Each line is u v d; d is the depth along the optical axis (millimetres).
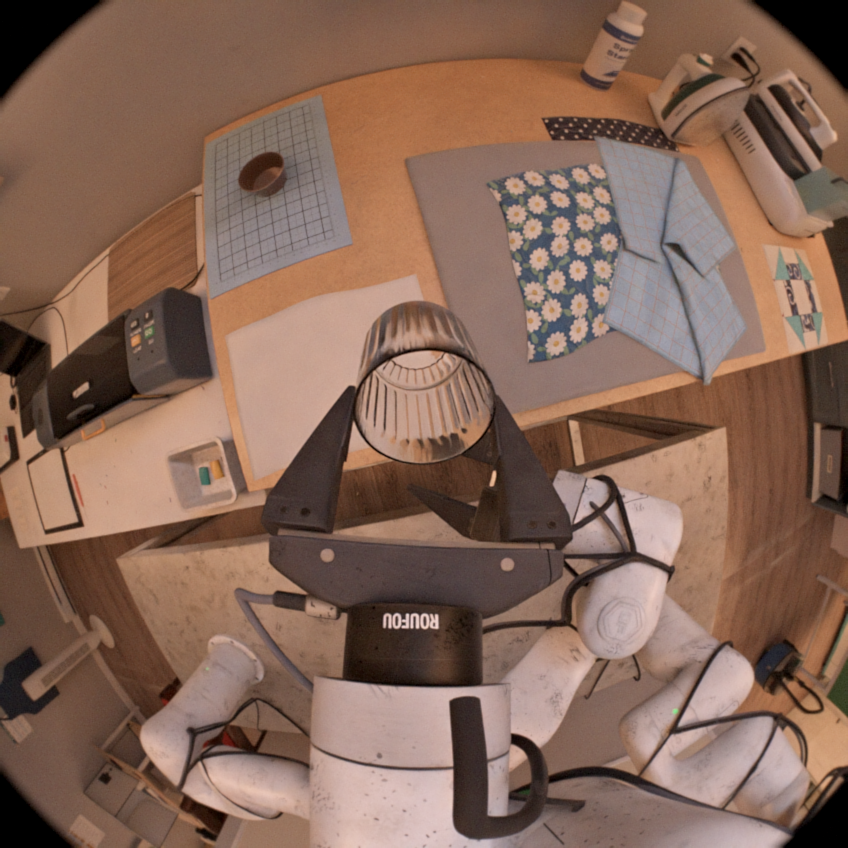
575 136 426
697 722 202
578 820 62
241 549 514
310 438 178
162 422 641
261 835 579
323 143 436
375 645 108
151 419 640
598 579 265
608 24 222
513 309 458
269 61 313
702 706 215
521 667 322
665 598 405
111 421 566
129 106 243
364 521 528
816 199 252
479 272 453
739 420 1355
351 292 469
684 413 1361
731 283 437
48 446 525
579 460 1255
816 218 294
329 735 84
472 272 453
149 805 979
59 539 698
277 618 527
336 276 468
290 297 472
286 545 137
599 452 1390
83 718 1102
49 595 1402
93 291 606
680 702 237
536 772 73
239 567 518
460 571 136
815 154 194
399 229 458
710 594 511
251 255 461
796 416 1337
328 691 95
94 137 251
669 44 253
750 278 443
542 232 442
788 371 1309
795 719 1532
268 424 492
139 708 1719
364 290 468
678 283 434
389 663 103
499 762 82
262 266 464
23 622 1017
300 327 476
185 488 602
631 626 226
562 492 300
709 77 215
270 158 416
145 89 230
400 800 65
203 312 612
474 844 56
